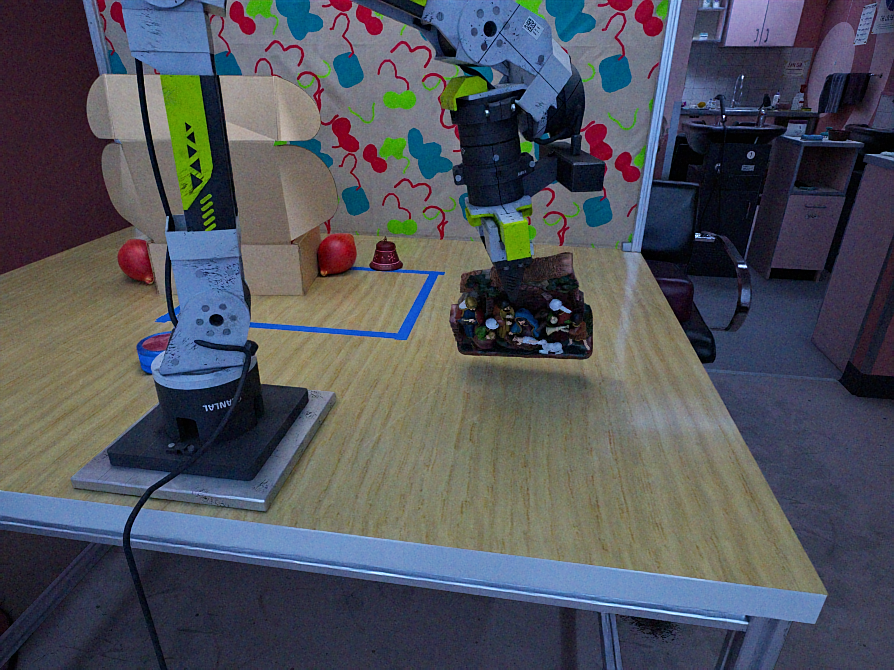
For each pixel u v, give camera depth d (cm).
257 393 55.7
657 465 55.4
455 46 46.8
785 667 127.0
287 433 57.4
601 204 120.4
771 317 310.5
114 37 121.3
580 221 122.6
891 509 173.8
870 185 243.1
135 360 74.0
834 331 262.5
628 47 107.5
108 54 122.9
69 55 255.3
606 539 46.6
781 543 46.4
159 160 83.5
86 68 265.4
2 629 130.3
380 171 124.7
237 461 50.8
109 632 132.8
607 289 100.5
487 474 53.9
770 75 564.0
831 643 132.5
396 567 47.5
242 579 147.1
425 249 121.7
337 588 144.9
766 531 47.6
